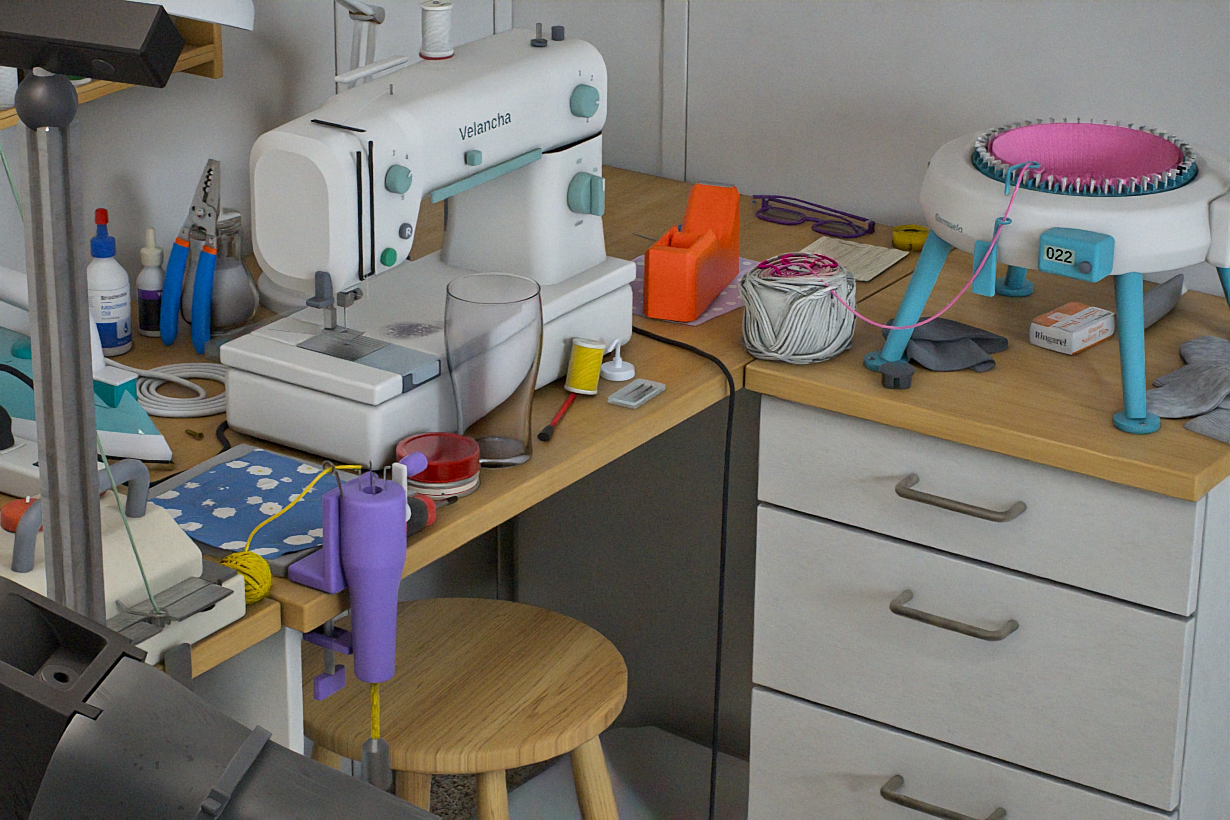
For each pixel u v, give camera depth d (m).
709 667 3.584
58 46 1.332
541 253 2.834
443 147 2.661
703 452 3.493
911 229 3.229
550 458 2.687
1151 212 2.745
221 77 3.116
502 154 2.736
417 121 2.636
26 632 0.890
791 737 3.031
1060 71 3.139
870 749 2.981
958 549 2.852
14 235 2.916
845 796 3.016
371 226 2.605
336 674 2.497
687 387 2.846
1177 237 2.755
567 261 2.853
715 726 2.997
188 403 2.783
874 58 3.258
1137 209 2.745
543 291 2.823
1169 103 3.081
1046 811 2.886
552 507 3.645
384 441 2.626
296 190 2.591
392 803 0.886
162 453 2.648
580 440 2.726
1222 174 2.836
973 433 2.780
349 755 2.831
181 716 0.882
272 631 2.414
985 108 3.201
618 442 2.746
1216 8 3.021
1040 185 2.784
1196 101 3.064
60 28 1.333
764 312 2.895
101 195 3.005
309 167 2.575
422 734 2.831
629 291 2.903
